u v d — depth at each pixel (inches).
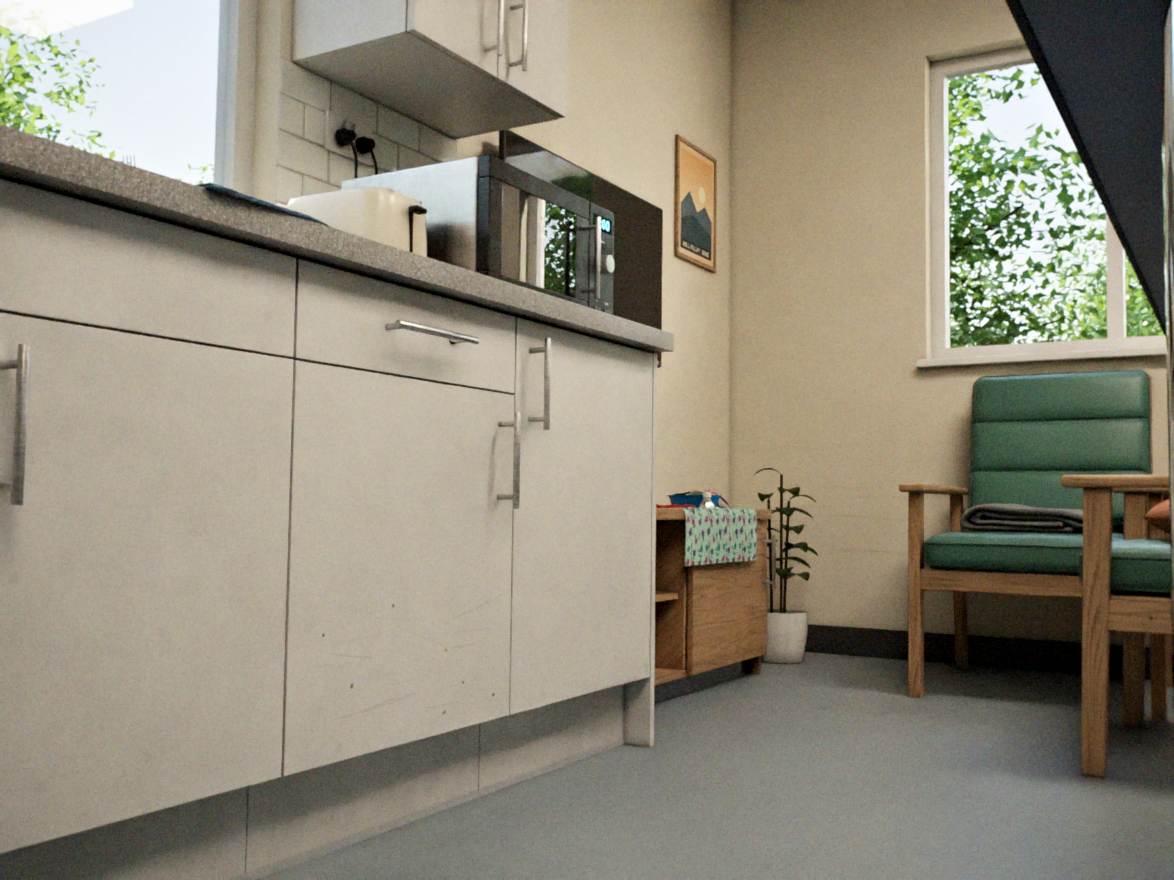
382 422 67.04
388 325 67.32
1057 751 96.32
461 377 73.88
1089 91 18.66
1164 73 11.88
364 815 68.71
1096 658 87.71
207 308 55.90
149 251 53.01
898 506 155.58
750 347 168.35
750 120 170.59
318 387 62.48
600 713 93.76
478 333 75.62
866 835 70.84
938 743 98.97
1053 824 73.88
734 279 170.37
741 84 171.73
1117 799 80.51
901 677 137.43
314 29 91.21
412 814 72.57
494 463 76.91
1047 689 129.67
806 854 66.80
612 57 140.00
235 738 56.88
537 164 119.73
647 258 141.38
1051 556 116.40
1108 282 146.10
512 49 97.42
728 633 128.40
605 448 90.24
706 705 116.35
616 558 91.44
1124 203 25.40
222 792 56.10
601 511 89.48
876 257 159.29
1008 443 141.80
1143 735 103.70
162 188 51.83
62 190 49.07
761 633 137.04
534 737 85.10
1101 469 136.06
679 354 154.83
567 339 85.53
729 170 171.26
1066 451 138.17
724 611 127.56
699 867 64.14
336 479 63.56
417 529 69.66
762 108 169.70
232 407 57.15
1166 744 99.81
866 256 160.05
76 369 49.57
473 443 74.88
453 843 68.05
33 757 47.46
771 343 166.67
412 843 67.95
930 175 158.82
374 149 100.89
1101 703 87.32
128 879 54.26
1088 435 137.44
